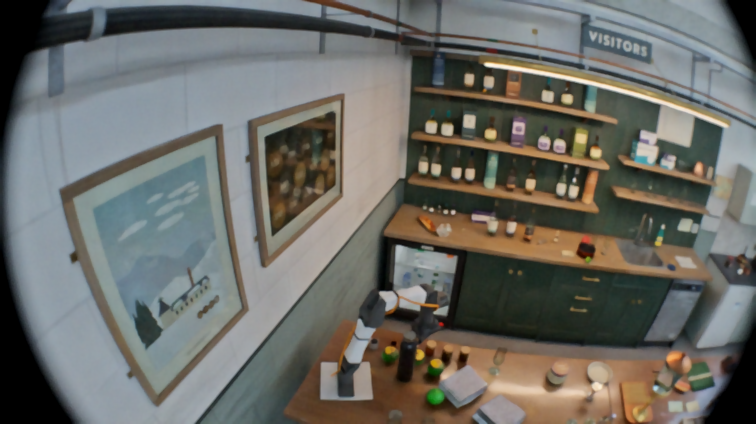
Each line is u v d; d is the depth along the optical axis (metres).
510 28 2.535
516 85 2.536
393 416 1.253
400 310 3.063
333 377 1.425
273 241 1.346
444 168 3.106
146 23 0.415
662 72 2.200
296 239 1.507
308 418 1.207
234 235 1.080
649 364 1.352
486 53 2.671
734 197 2.156
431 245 2.752
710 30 1.794
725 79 1.919
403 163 3.219
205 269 0.966
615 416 1.045
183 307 0.871
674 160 2.287
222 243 1.039
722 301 2.075
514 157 2.760
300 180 1.491
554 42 2.462
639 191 2.589
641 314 2.437
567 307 2.627
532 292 2.683
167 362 0.790
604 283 2.456
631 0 2.043
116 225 0.625
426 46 2.516
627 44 2.035
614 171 2.641
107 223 0.597
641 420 1.009
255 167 1.146
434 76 2.712
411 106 2.997
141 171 0.688
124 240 0.652
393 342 1.647
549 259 2.495
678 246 2.611
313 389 1.359
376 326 1.302
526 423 1.178
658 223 2.630
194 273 0.917
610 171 2.653
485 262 2.712
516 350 2.780
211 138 0.923
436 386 1.412
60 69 0.402
